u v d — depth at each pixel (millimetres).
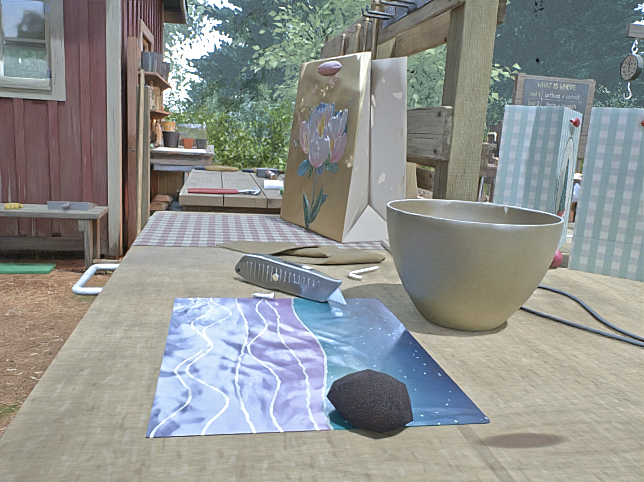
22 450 323
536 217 618
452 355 504
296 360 470
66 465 311
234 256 835
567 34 15063
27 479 297
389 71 983
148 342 491
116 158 4228
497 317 552
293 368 454
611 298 731
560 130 903
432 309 562
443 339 543
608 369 495
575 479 328
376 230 1016
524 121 941
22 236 3962
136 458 322
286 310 598
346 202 967
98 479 301
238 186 2309
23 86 4000
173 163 4435
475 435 370
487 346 532
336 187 999
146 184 4186
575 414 408
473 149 1422
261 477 311
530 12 15908
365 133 985
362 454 340
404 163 1008
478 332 569
